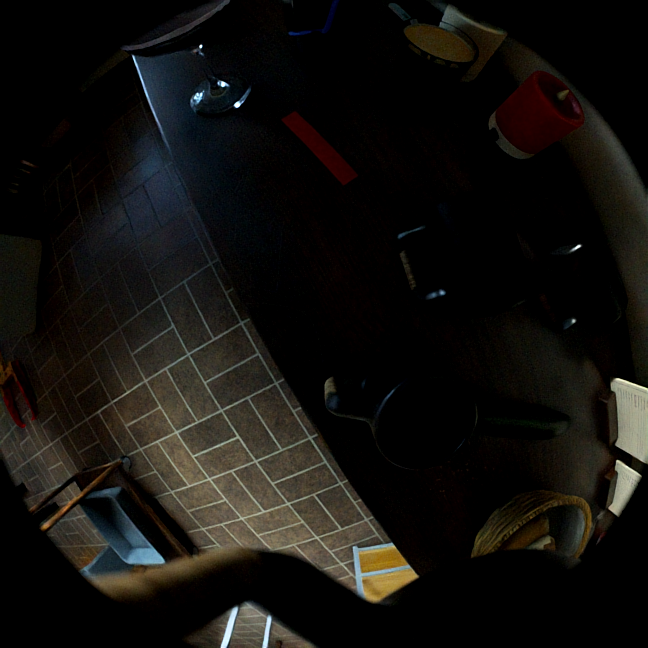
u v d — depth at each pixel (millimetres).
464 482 334
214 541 1316
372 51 280
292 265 309
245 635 1450
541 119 199
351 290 312
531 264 307
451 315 313
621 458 338
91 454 1276
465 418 228
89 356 1219
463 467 331
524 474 334
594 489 343
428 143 294
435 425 271
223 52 279
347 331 316
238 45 277
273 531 1300
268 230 306
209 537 1313
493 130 274
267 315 314
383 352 317
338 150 297
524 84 189
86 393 1238
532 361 318
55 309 1197
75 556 1411
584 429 329
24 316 1080
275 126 294
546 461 333
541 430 286
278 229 306
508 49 244
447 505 337
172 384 1226
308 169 299
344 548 1311
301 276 310
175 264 1177
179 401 1234
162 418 1243
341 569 1330
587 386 322
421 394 314
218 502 1285
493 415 288
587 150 255
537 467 333
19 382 1165
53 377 1234
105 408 1244
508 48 242
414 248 307
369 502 336
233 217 304
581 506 264
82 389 1237
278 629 1424
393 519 339
